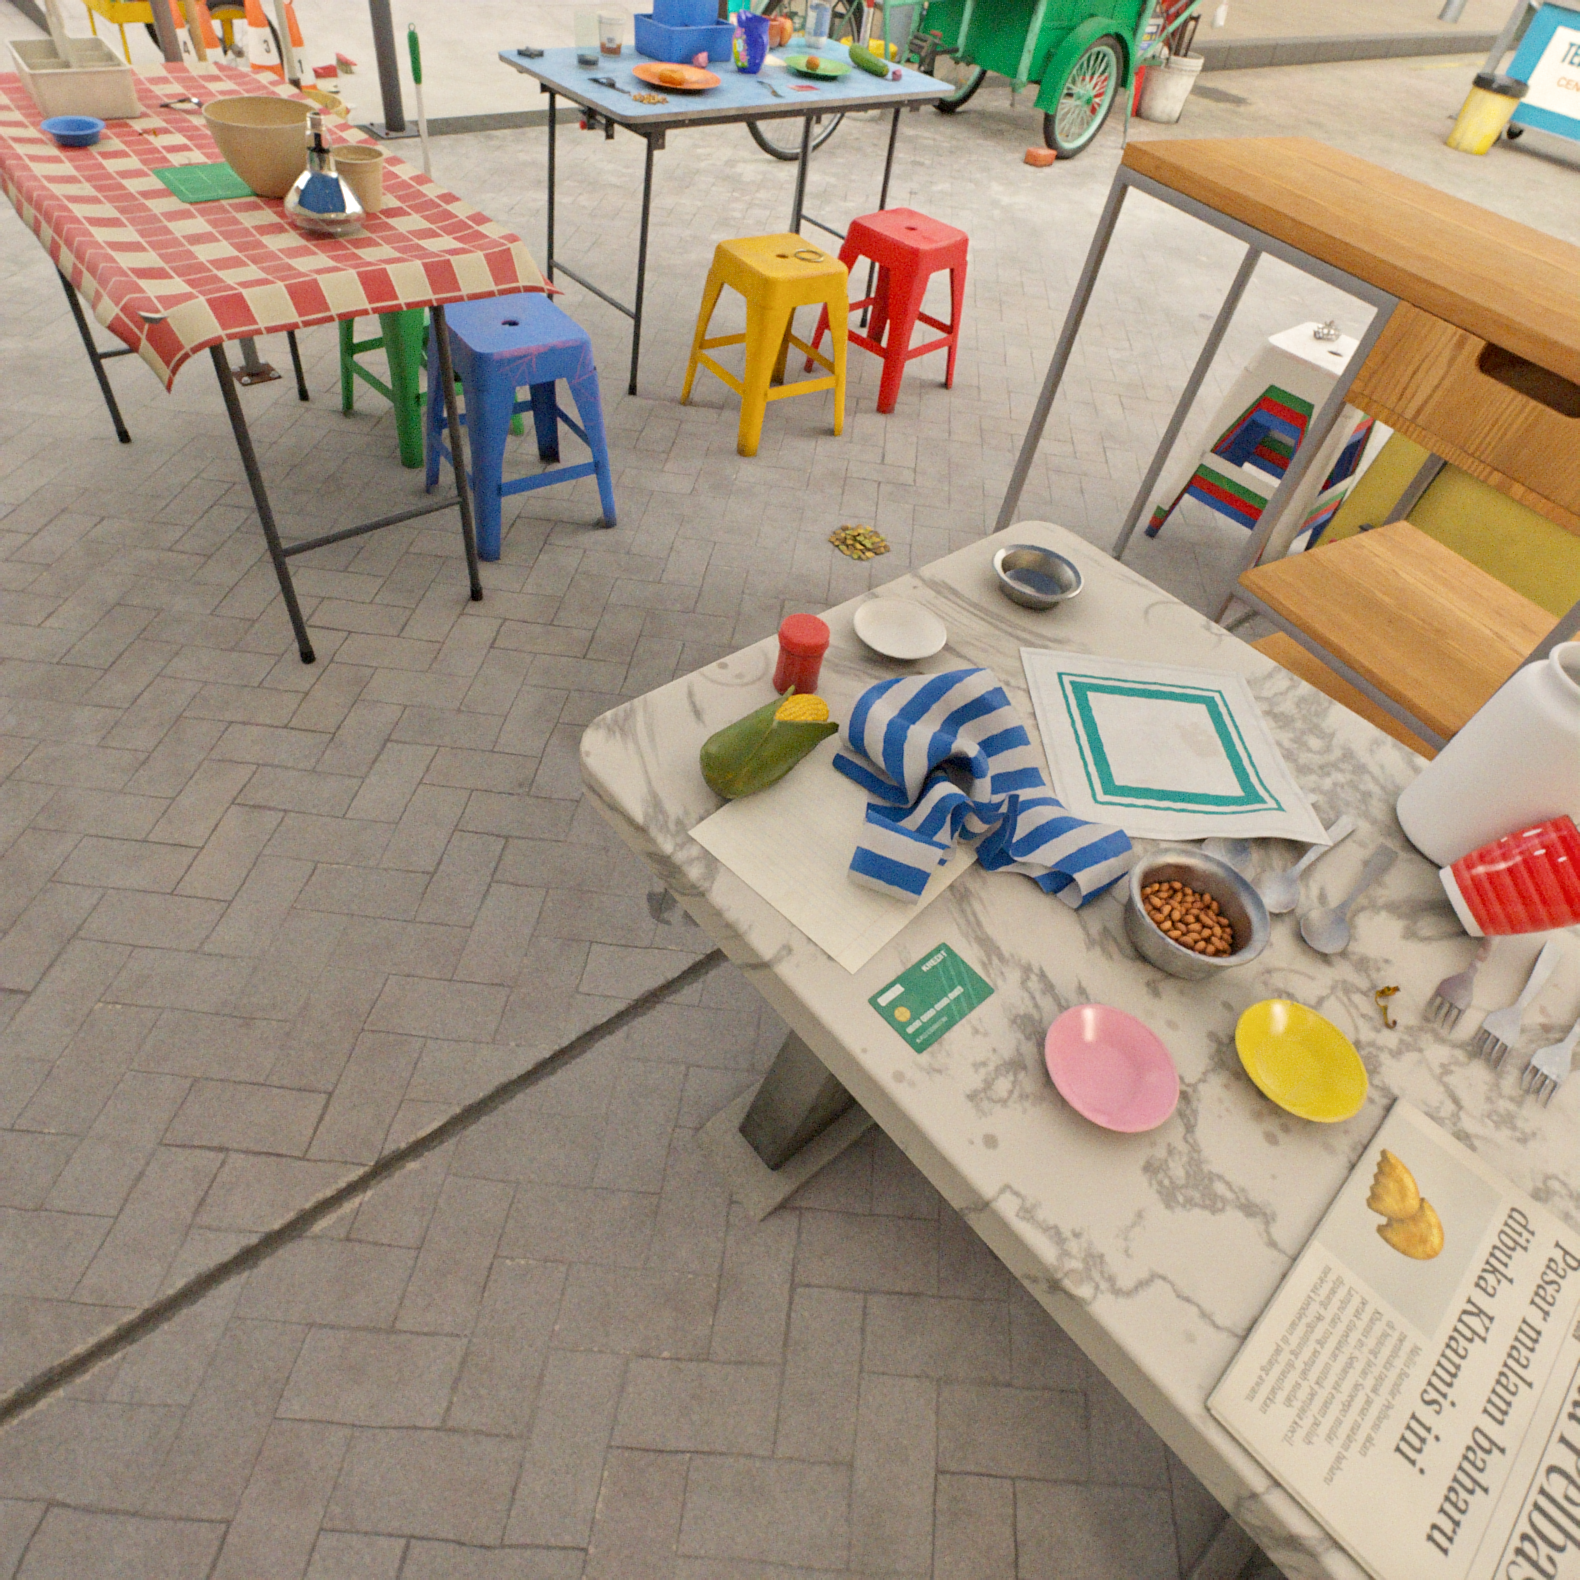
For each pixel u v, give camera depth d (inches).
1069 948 30.01
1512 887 30.08
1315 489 91.27
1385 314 54.41
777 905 29.78
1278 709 39.25
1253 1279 23.86
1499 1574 20.06
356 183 63.58
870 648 38.72
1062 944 30.08
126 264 55.27
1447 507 86.30
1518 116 268.12
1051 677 38.76
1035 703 37.57
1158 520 103.34
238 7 159.17
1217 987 29.66
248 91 80.37
